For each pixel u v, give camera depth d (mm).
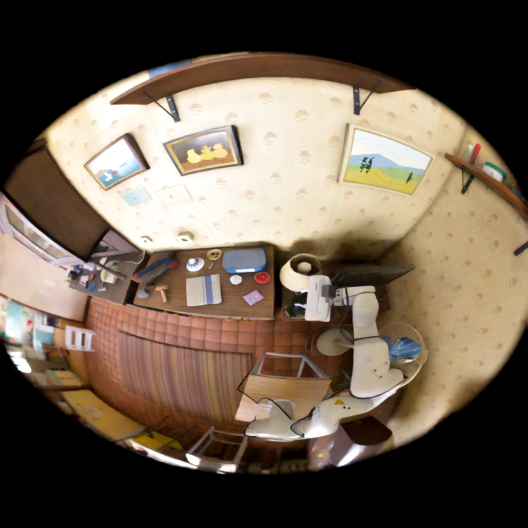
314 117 156
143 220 573
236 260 691
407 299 589
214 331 1299
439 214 317
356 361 208
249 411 311
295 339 1191
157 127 150
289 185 431
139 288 718
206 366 1056
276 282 1449
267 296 639
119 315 1422
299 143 262
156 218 572
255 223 638
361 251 832
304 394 366
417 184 271
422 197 333
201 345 1209
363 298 342
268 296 638
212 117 161
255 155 315
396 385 101
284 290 878
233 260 693
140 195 415
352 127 149
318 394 354
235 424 499
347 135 187
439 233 350
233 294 658
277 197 489
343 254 881
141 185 373
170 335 1276
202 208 540
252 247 806
